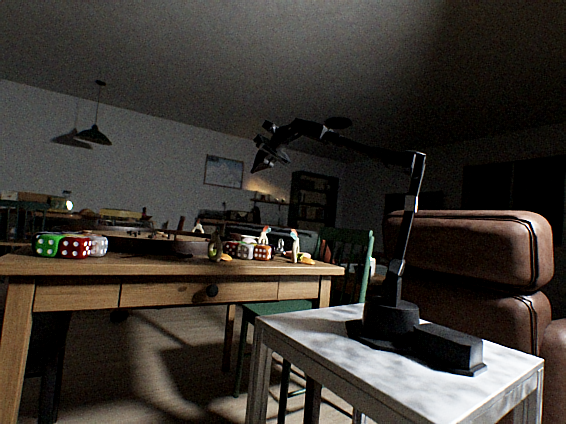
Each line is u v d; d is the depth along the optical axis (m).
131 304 0.724
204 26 2.468
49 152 4.227
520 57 2.473
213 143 5.410
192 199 5.225
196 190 5.259
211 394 1.463
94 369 1.585
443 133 4.410
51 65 3.440
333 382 0.549
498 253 1.107
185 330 2.242
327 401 1.499
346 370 0.527
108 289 0.702
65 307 0.661
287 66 2.966
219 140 5.465
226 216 5.054
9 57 3.344
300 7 2.148
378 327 0.680
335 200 6.420
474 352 0.566
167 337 2.084
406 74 2.901
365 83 3.154
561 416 1.000
